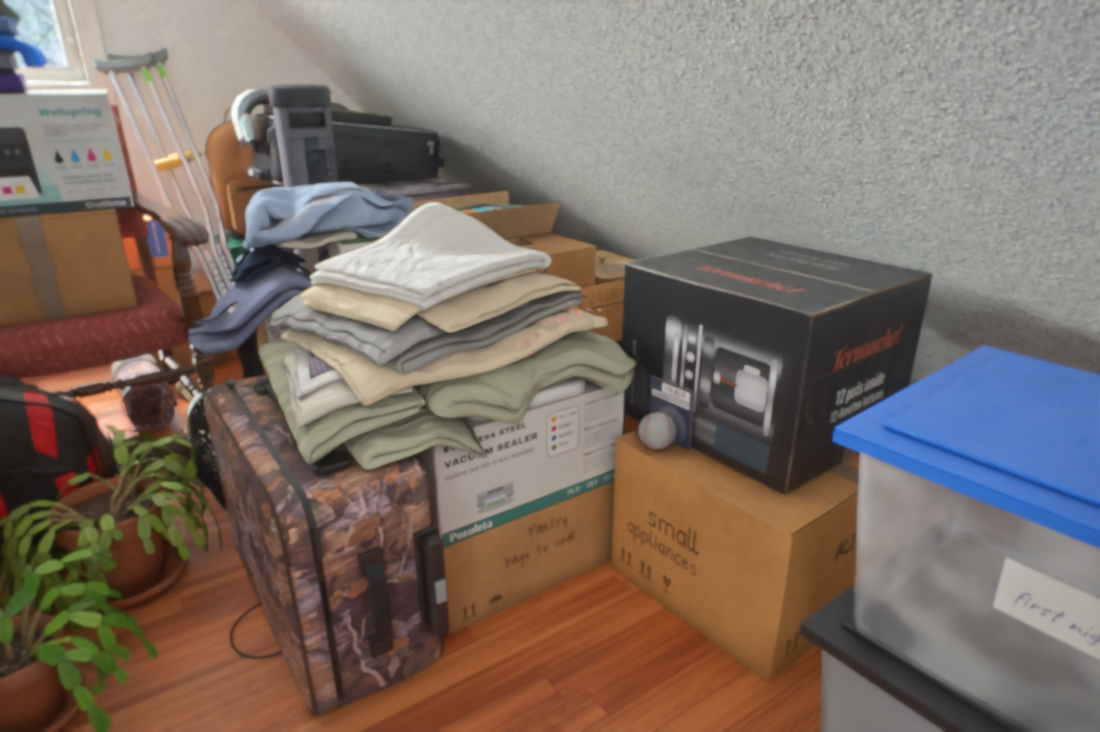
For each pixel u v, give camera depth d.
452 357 1.217
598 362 1.369
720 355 1.299
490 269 1.293
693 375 1.365
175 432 2.193
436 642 1.271
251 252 1.623
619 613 1.455
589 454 1.461
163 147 2.739
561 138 1.992
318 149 2.024
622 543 1.532
